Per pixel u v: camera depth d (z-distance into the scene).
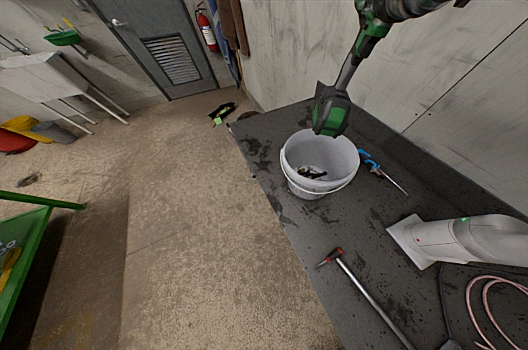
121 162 1.741
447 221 0.308
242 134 0.679
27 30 1.436
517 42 0.273
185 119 2.190
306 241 0.412
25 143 1.892
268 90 1.528
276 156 0.596
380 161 0.564
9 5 1.306
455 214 0.441
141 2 1.592
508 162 0.344
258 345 0.873
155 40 1.869
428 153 0.459
